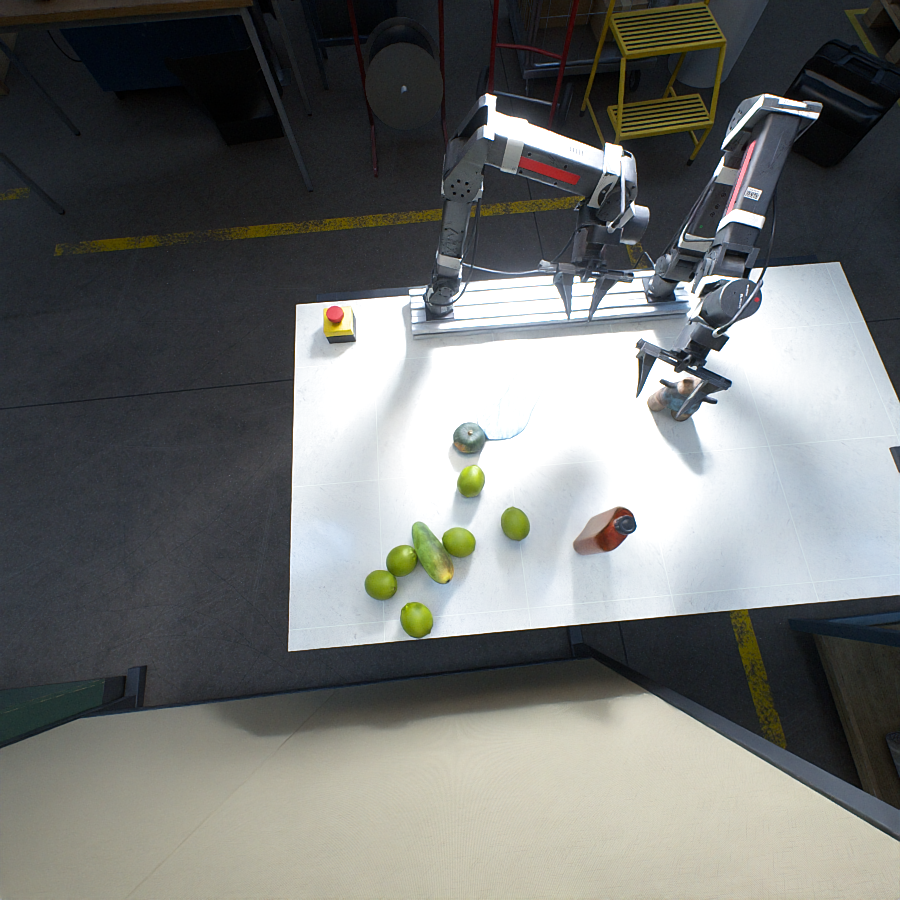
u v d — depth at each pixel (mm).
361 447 975
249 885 450
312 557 904
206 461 1798
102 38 2141
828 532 910
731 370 1023
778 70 2455
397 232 2140
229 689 1545
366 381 1023
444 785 618
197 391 1893
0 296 2049
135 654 1582
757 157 656
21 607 1634
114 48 2184
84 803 691
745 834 443
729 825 460
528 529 875
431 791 605
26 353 1957
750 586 879
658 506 929
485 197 2200
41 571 1672
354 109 2393
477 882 417
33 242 2141
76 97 2440
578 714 843
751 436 974
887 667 1440
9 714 1152
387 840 501
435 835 501
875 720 1395
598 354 1039
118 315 2012
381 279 2058
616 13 1947
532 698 978
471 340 1053
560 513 927
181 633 1602
